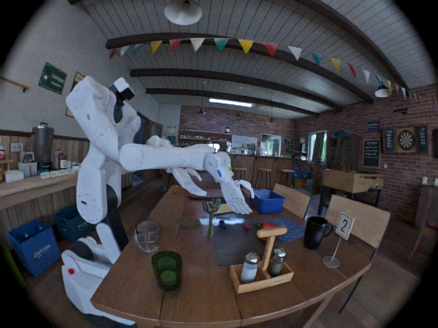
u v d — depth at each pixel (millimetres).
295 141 6208
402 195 1526
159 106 5456
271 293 243
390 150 1902
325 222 420
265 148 9427
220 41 1322
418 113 1079
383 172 2143
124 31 1452
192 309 198
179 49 2148
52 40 547
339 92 2763
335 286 214
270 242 288
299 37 1516
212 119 5775
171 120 5556
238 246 455
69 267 399
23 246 294
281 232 290
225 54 2292
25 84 449
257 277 298
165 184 3555
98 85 343
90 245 600
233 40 1804
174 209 744
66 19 557
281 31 1497
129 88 523
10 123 380
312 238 397
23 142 579
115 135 384
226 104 5244
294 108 4490
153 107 4819
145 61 2438
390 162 1954
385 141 2022
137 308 168
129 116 657
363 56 1295
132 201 2576
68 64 960
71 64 1011
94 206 459
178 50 2177
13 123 418
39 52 459
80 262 439
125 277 242
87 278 406
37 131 651
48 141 777
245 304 217
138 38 1601
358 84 2107
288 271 292
